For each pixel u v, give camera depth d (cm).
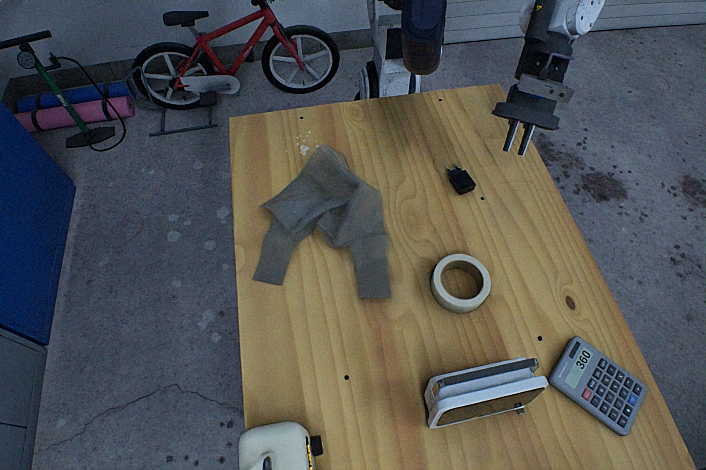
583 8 67.2
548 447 63.1
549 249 80.9
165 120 217.5
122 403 146.1
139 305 165.2
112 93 216.0
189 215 187.1
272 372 69.0
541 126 76.7
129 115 214.5
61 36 204.9
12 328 137.5
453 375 59.2
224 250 178.0
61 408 144.8
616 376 66.8
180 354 155.4
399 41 123.3
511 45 250.7
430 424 61.9
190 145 208.4
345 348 71.1
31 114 205.3
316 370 69.2
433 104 101.2
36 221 159.9
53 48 209.3
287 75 235.3
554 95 68.3
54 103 213.2
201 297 167.1
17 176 152.1
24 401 136.7
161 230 183.0
